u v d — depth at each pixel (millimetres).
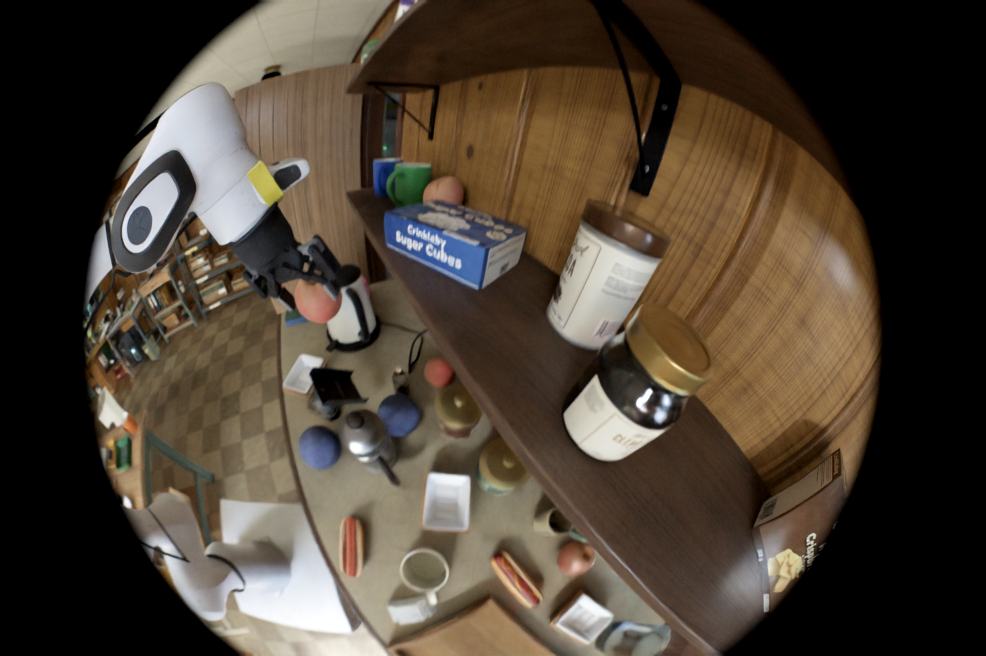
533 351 216
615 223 151
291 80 528
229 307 1762
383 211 436
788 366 102
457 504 408
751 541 67
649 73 105
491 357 203
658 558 89
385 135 2014
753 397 143
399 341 719
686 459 148
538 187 310
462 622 216
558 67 182
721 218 136
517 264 334
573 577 318
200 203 89
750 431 145
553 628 224
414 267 287
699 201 149
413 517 390
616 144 193
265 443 1056
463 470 483
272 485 896
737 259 137
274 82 465
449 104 382
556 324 239
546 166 284
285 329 663
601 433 127
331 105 812
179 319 1259
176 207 59
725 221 134
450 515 388
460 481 432
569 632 192
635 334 107
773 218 87
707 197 140
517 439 155
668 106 117
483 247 234
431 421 556
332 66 605
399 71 248
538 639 204
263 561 221
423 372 654
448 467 482
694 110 100
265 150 766
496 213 404
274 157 838
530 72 216
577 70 168
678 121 122
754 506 96
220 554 121
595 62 133
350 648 329
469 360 197
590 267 184
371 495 403
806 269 68
